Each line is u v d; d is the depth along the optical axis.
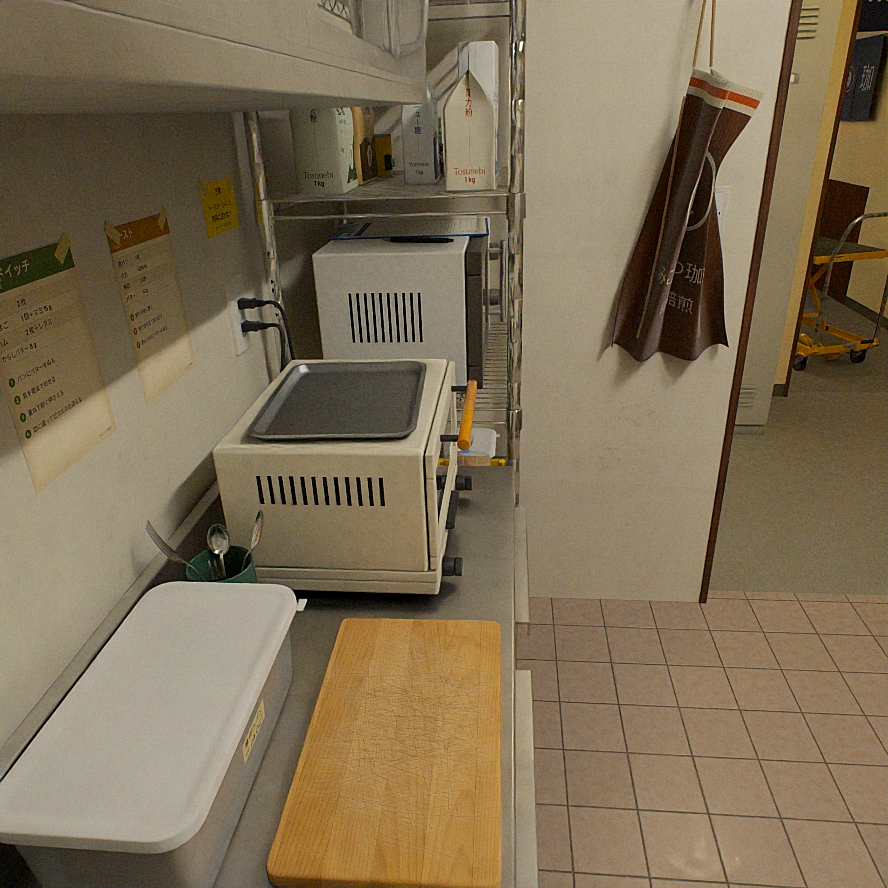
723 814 1.501
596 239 1.712
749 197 1.639
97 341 0.755
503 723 0.739
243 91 0.334
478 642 0.827
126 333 0.812
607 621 2.078
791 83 2.581
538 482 2.018
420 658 0.806
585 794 1.557
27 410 0.646
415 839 0.605
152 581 0.827
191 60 0.273
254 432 0.861
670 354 1.793
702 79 1.478
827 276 3.632
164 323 0.899
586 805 1.532
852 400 3.526
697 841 1.449
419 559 0.893
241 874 0.601
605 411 1.904
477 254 1.204
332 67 0.487
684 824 1.484
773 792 1.545
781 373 3.555
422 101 0.971
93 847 0.516
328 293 1.258
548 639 2.016
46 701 0.656
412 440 0.857
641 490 1.998
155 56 0.246
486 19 1.534
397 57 0.954
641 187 1.652
